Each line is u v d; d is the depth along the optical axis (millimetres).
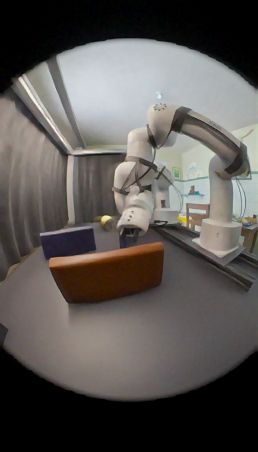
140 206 255
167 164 2489
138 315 121
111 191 824
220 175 198
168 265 256
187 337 65
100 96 632
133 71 267
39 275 179
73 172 730
